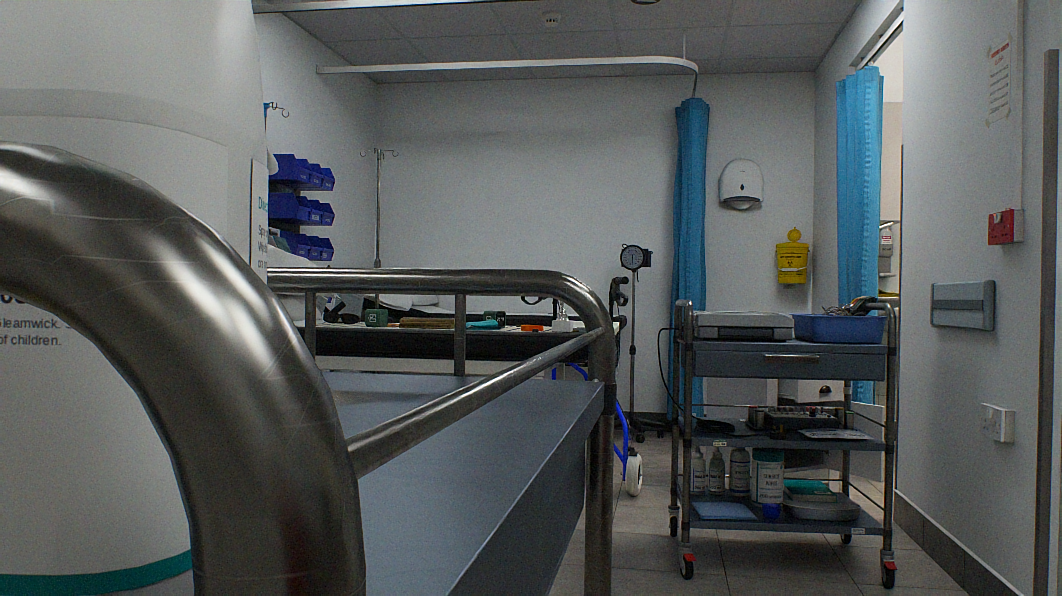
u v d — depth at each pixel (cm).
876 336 253.5
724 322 259.2
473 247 545.9
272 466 11.0
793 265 492.2
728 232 518.2
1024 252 206.2
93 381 16.5
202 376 11.0
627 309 529.0
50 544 16.4
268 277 76.8
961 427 248.2
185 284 11.3
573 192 534.6
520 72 523.8
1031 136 203.0
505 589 35.9
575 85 534.1
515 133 540.9
